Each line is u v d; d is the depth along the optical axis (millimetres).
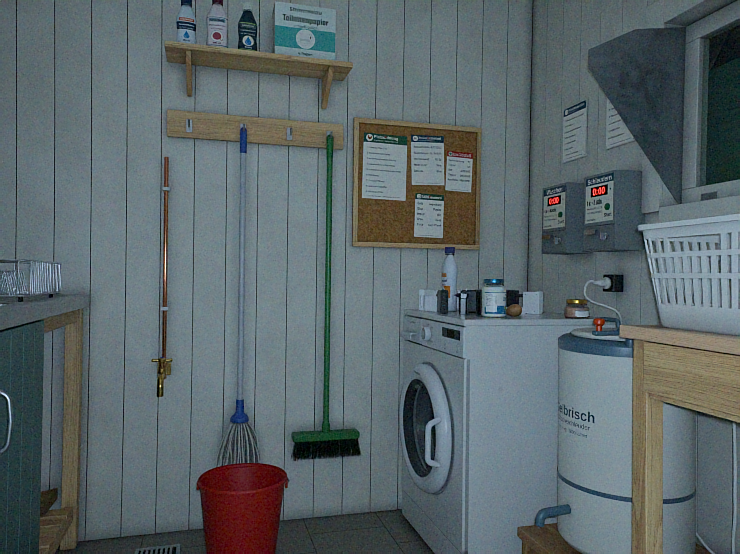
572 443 1634
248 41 2261
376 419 2514
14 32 2152
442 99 2583
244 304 2367
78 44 2206
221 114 2320
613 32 2159
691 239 1360
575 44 2378
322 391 2452
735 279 1096
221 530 1944
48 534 1887
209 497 1953
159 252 2282
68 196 2199
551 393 1963
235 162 2355
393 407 2533
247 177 2367
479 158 2611
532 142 2675
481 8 2628
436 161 2564
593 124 2258
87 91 2214
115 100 2239
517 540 1933
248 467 2206
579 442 1611
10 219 2151
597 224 2046
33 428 1527
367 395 2503
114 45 2238
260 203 2381
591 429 1581
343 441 2418
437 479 1992
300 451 2364
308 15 2279
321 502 2454
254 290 2377
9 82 2148
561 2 2478
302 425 2431
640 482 1313
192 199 2313
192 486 2320
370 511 2510
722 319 1134
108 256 2235
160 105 2280
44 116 2178
